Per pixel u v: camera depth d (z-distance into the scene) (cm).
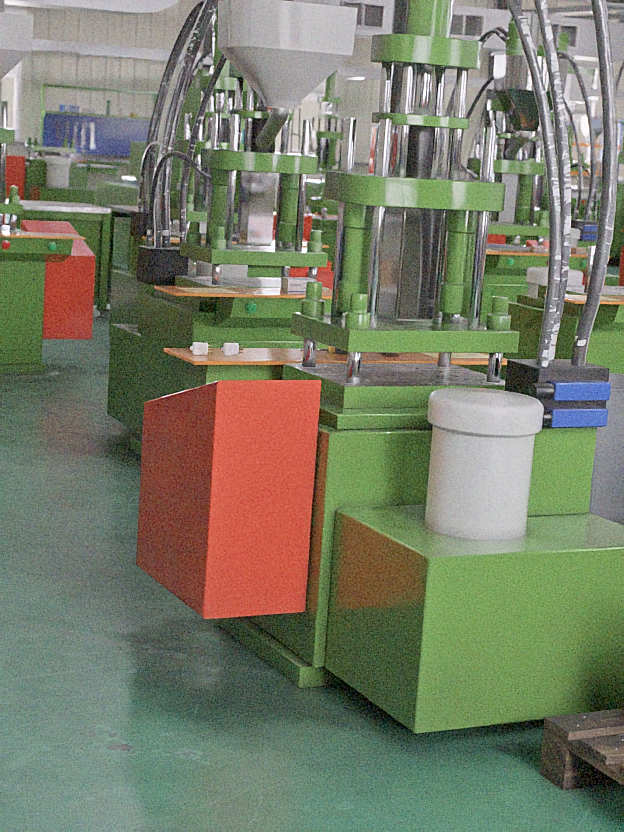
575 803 371.1
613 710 391.7
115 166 2371.6
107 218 1183.9
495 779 381.9
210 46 2486.3
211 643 467.1
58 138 2417.6
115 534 581.3
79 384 897.3
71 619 480.4
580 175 1295.4
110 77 2434.0
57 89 2403.0
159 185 725.0
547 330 425.4
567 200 425.0
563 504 435.5
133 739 391.1
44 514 603.1
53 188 1884.8
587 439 434.8
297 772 377.9
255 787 367.7
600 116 2819.4
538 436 427.8
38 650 450.8
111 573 531.5
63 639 461.6
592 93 2730.0
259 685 434.9
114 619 483.2
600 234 425.3
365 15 2078.6
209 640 469.7
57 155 2373.1
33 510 607.9
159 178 724.5
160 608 497.2
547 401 425.7
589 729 377.9
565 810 366.8
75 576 525.2
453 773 383.7
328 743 397.1
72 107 2375.5
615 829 358.4
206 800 358.8
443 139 1084.0
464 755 395.4
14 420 780.8
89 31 2407.1
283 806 358.5
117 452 723.1
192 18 982.8
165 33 2455.9
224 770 376.1
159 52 2393.8
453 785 376.6
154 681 432.4
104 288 1193.0
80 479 664.8
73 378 916.2
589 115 1282.7
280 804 359.4
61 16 2385.0
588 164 1981.8
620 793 378.7
